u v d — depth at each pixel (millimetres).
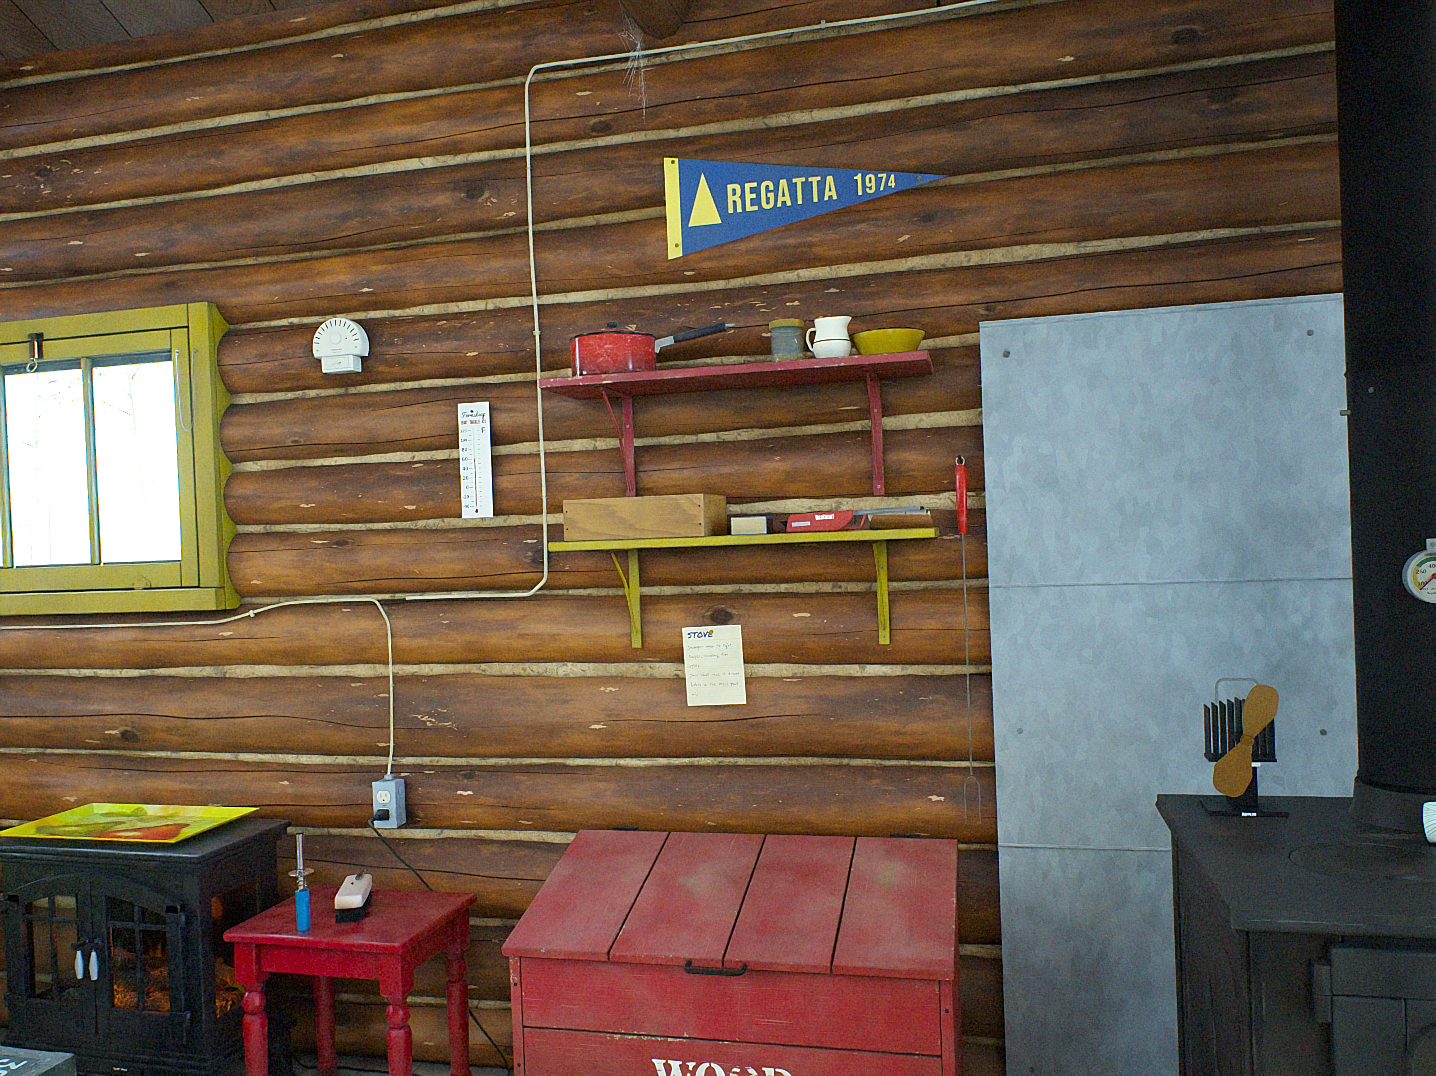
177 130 2789
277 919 2379
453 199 2575
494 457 2597
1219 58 2228
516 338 2540
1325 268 2151
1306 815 1688
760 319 2409
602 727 2516
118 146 2799
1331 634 2114
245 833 2474
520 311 2560
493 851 2605
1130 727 2203
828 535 2175
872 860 2234
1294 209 2176
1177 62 2247
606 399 2331
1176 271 2214
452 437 2602
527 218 2566
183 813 2649
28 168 2846
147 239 2779
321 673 2726
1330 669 2116
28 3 2701
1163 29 2211
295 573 2698
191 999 2345
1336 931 1272
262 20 2692
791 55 2393
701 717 2463
